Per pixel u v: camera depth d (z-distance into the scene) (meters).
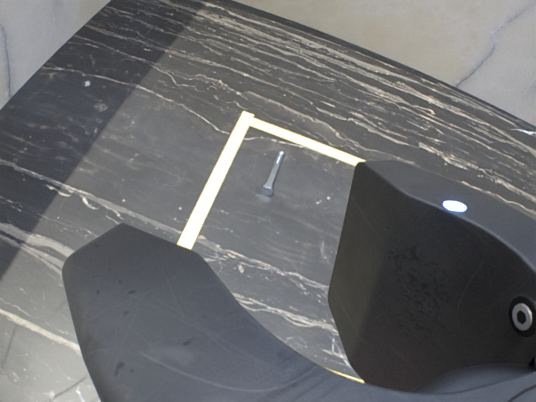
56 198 0.533
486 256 0.088
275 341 0.061
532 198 0.716
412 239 0.105
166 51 0.720
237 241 0.553
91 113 0.617
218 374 0.057
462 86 0.834
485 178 0.714
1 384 0.402
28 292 0.462
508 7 0.672
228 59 0.738
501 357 0.085
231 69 0.725
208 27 0.778
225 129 0.650
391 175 0.113
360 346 0.136
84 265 0.082
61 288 0.474
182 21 0.774
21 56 0.587
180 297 0.071
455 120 0.781
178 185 0.580
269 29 0.811
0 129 0.570
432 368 0.111
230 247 0.547
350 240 0.136
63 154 0.569
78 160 0.569
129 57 0.695
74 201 0.536
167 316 0.067
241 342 0.061
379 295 0.121
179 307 0.068
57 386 0.417
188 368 0.058
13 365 0.416
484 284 0.089
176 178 0.586
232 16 0.811
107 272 0.079
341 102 0.736
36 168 0.549
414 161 0.696
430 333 0.109
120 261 0.082
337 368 0.490
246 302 0.512
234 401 0.053
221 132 0.645
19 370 0.415
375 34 0.810
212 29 0.777
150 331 0.064
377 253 0.119
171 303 0.070
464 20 0.724
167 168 0.591
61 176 0.551
